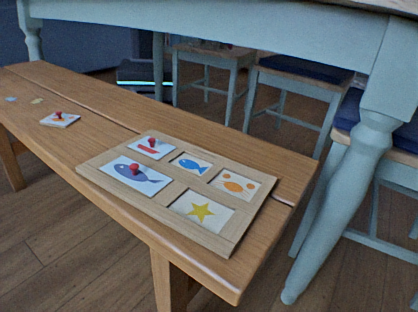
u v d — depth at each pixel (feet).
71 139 1.364
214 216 0.955
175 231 0.893
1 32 4.757
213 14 1.425
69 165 1.159
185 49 4.427
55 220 2.642
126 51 7.893
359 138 1.199
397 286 2.298
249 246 0.867
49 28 5.653
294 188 1.179
